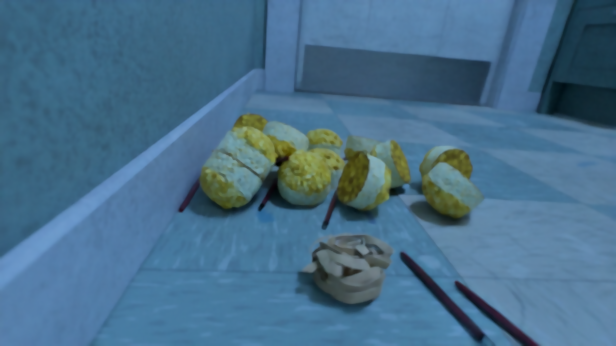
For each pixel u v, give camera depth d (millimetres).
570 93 1427
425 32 1439
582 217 458
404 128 928
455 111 1342
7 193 151
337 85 1493
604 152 861
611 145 956
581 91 1376
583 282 316
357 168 401
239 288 265
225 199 365
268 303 253
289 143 433
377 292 260
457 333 242
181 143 368
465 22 1436
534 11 1375
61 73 183
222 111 619
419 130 920
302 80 1473
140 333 218
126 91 260
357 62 1462
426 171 480
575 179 620
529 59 1447
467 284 297
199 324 229
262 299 256
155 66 317
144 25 287
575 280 318
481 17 1433
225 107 650
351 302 249
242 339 220
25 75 158
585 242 391
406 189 498
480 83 1539
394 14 1403
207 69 536
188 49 423
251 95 1209
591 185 595
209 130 513
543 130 1097
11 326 141
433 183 401
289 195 403
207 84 542
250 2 1127
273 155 392
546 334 249
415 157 664
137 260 266
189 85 436
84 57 203
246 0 1011
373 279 256
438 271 311
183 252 303
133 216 254
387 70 1485
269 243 329
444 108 1399
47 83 173
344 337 229
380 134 830
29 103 161
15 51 151
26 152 161
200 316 235
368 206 391
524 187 553
